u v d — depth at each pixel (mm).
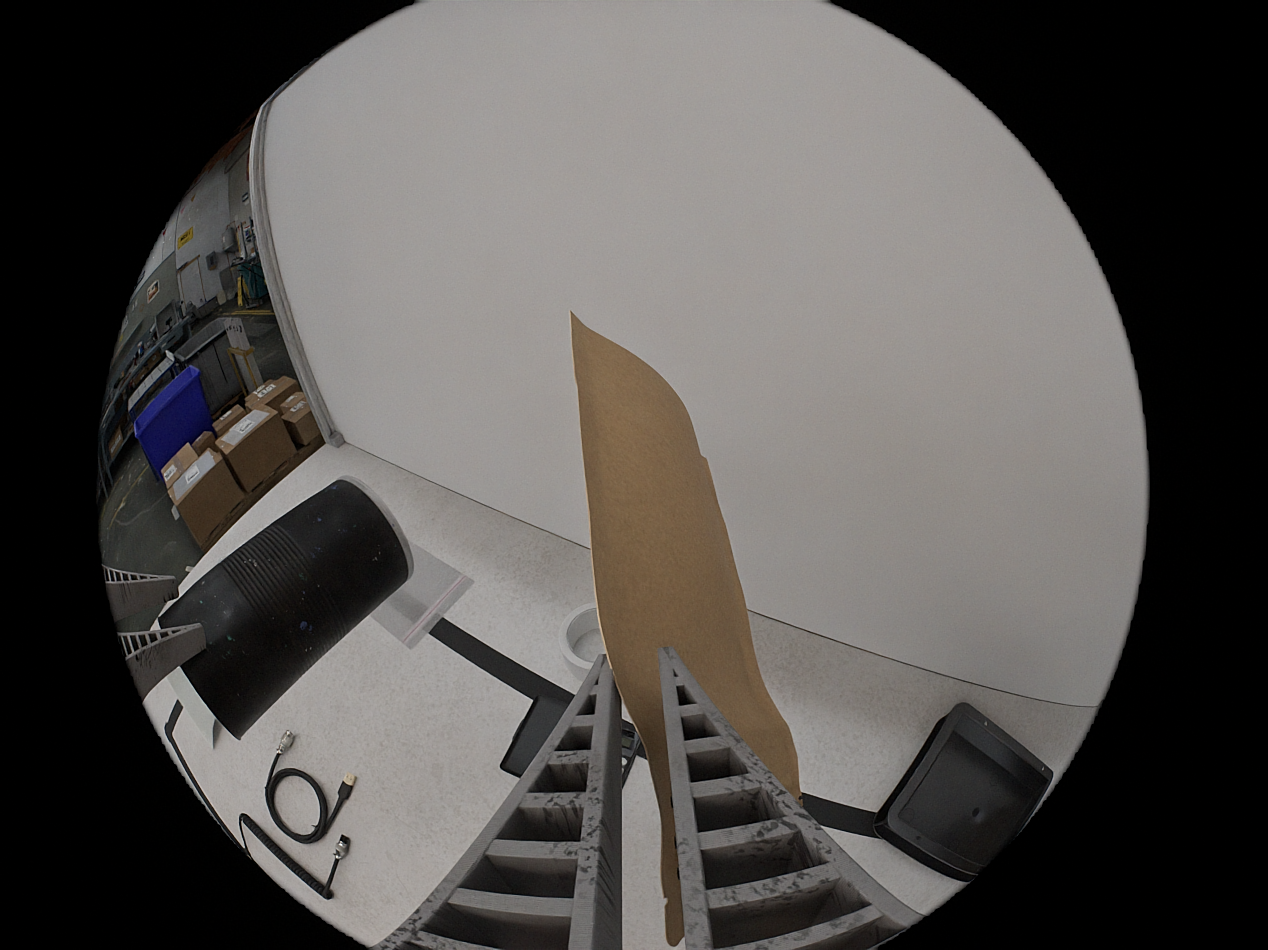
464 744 507
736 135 285
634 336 458
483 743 510
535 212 413
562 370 534
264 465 2086
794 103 245
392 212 493
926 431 360
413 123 388
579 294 456
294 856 329
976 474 353
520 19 257
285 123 439
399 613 655
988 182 198
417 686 566
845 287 325
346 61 321
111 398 2262
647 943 313
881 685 532
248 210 6271
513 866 53
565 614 654
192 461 1828
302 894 263
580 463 622
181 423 2127
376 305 627
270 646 216
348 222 540
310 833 363
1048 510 319
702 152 307
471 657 602
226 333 2613
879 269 301
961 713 426
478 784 468
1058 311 220
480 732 521
